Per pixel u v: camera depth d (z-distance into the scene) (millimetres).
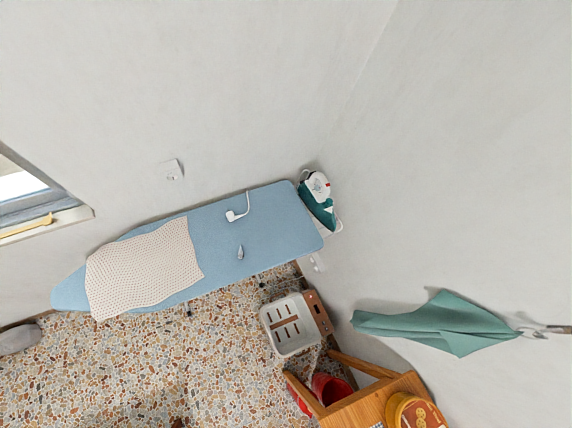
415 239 657
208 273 810
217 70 484
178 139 613
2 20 312
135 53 403
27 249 811
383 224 753
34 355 1472
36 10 315
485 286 524
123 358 1479
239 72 506
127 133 540
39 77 383
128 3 343
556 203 378
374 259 855
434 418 721
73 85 412
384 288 858
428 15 453
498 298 507
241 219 890
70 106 441
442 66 459
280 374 1470
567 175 357
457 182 505
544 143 368
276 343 1503
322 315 1352
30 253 840
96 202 721
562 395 459
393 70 553
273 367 1484
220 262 825
